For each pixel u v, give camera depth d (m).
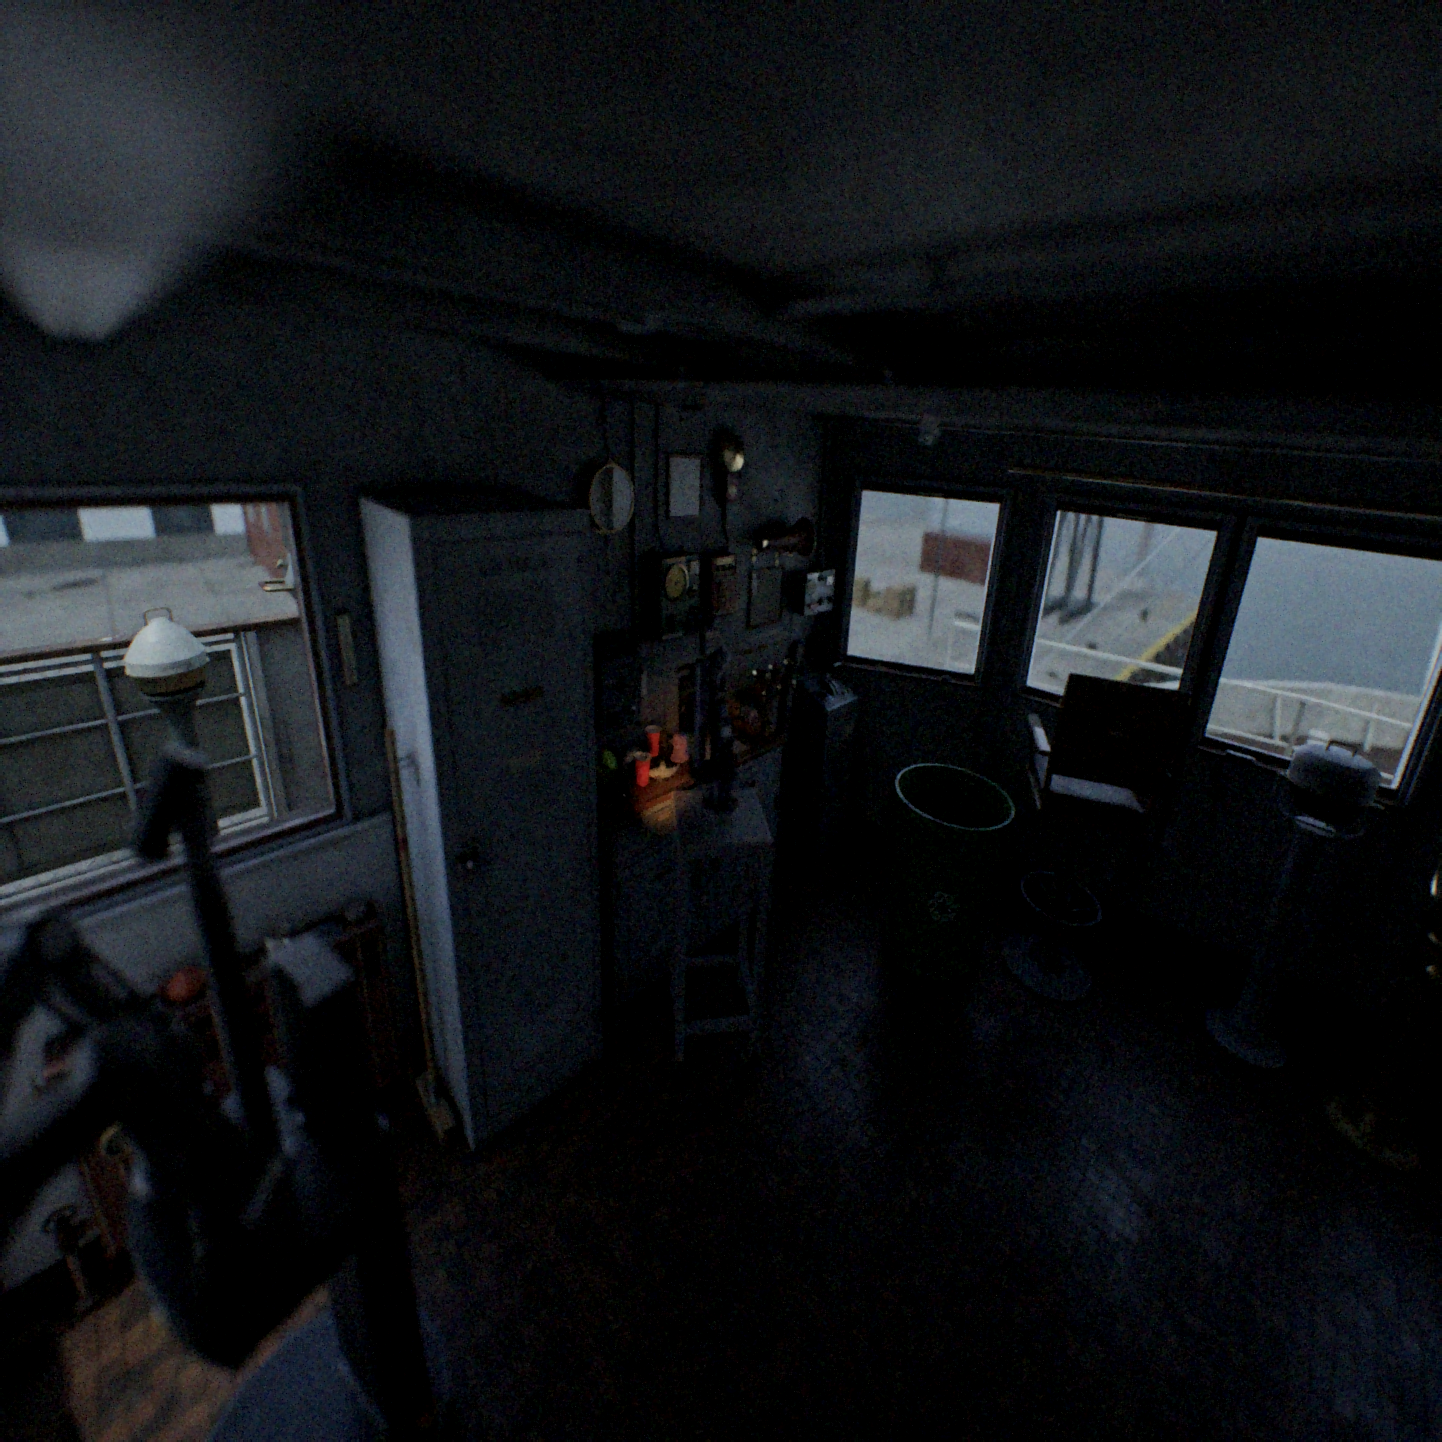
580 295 0.880
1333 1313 2.163
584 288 0.882
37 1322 1.909
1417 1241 2.386
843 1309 2.077
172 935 1.966
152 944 1.934
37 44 0.137
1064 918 3.357
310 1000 1.211
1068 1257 2.256
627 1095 2.675
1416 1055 2.567
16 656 3.067
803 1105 2.691
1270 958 2.975
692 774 2.491
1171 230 0.679
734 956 3.087
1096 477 2.690
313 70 0.139
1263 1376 2.001
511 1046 2.436
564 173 0.654
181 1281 1.112
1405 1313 2.178
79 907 1.794
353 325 1.959
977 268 0.891
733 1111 2.646
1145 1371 1.991
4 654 3.054
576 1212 2.273
